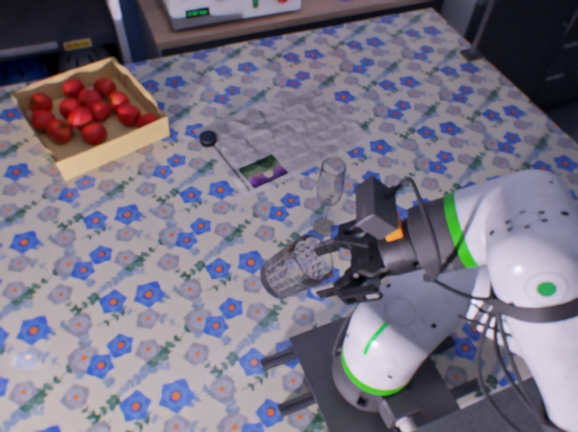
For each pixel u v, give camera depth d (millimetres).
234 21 1818
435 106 1543
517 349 818
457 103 1558
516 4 2079
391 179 1340
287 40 1724
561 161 1419
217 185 1294
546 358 512
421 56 1707
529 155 1428
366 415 927
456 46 1757
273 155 1373
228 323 1055
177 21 1718
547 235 471
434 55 1715
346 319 949
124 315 1054
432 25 1835
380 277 701
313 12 1886
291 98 1530
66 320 1040
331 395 946
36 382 958
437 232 634
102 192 1259
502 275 497
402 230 674
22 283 1088
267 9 1819
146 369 985
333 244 770
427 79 1627
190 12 1711
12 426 907
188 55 1640
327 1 1942
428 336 786
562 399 534
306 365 980
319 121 1471
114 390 957
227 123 1444
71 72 1449
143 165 1324
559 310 477
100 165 1314
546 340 499
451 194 655
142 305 1071
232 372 990
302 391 974
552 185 577
